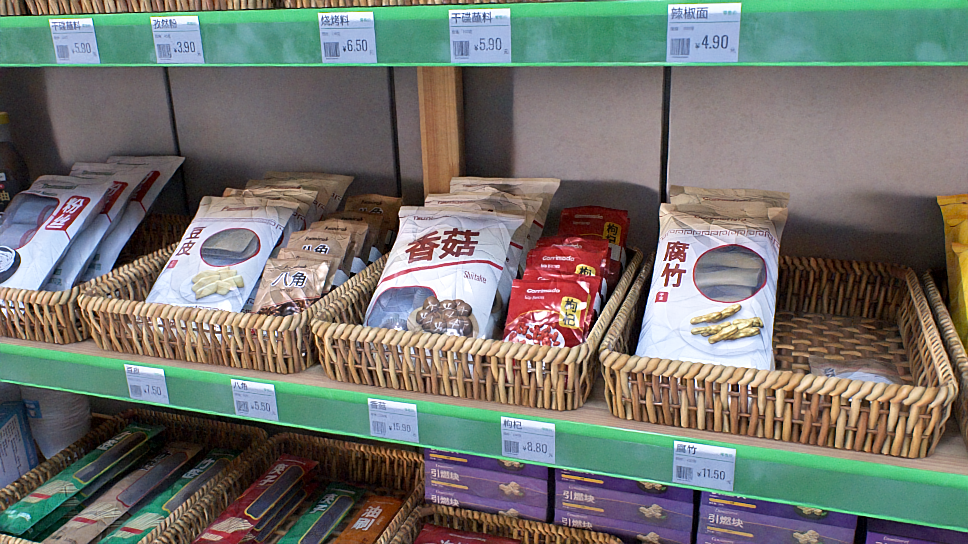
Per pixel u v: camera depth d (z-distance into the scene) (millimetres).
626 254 1135
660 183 1196
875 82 1064
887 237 1117
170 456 1471
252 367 974
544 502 1206
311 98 1334
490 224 1025
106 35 871
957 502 734
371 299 1111
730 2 667
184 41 841
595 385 913
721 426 804
